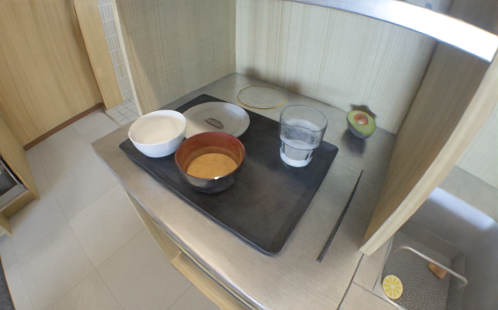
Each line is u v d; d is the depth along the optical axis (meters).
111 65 1.986
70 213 1.246
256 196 0.371
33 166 1.542
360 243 0.308
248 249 0.306
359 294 0.251
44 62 1.527
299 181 0.396
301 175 0.406
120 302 0.897
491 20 0.107
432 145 0.189
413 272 0.379
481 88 0.113
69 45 1.649
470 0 0.169
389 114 0.505
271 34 0.597
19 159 1.312
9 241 1.023
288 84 0.661
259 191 0.378
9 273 0.875
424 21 0.119
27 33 1.285
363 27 0.433
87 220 1.222
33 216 1.191
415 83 0.422
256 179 0.398
